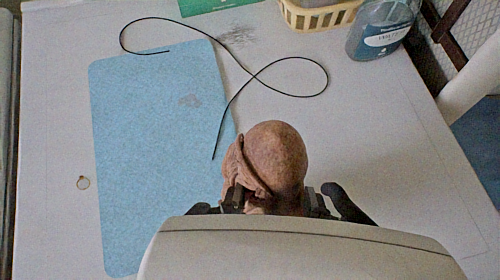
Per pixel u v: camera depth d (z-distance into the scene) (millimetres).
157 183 480
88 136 515
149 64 568
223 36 601
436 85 629
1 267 458
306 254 59
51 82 556
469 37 522
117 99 539
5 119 532
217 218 70
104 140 508
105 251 441
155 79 555
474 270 440
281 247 60
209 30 606
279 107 540
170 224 68
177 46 585
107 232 451
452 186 487
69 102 540
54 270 434
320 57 583
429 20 586
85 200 473
